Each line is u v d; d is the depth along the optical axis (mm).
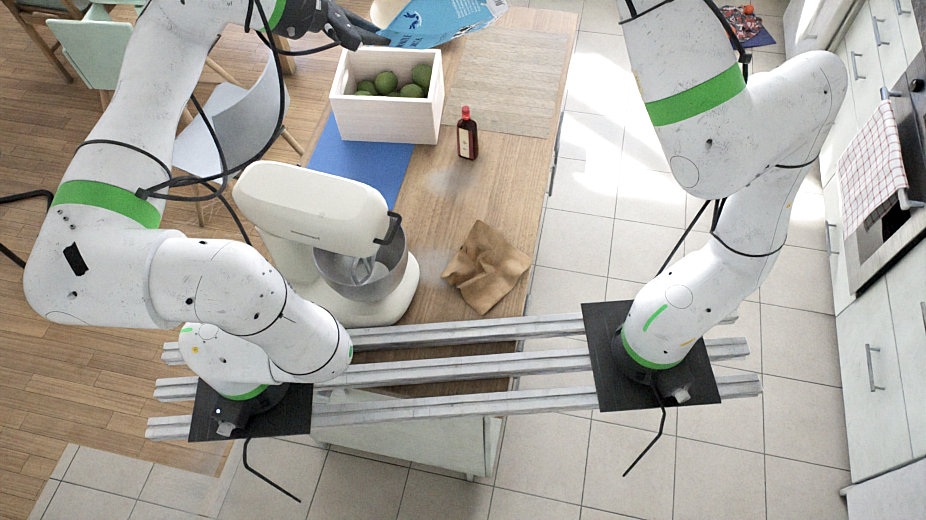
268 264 769
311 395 1281
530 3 3412
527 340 2360
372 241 1183
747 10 3265
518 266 1465
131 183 772
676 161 807
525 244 1512
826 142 2571
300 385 1293
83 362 2376
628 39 776
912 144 1872
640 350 1183
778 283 2450
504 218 1555
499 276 1466
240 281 701
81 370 2359
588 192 2718
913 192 1823
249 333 790
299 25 931
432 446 1773
